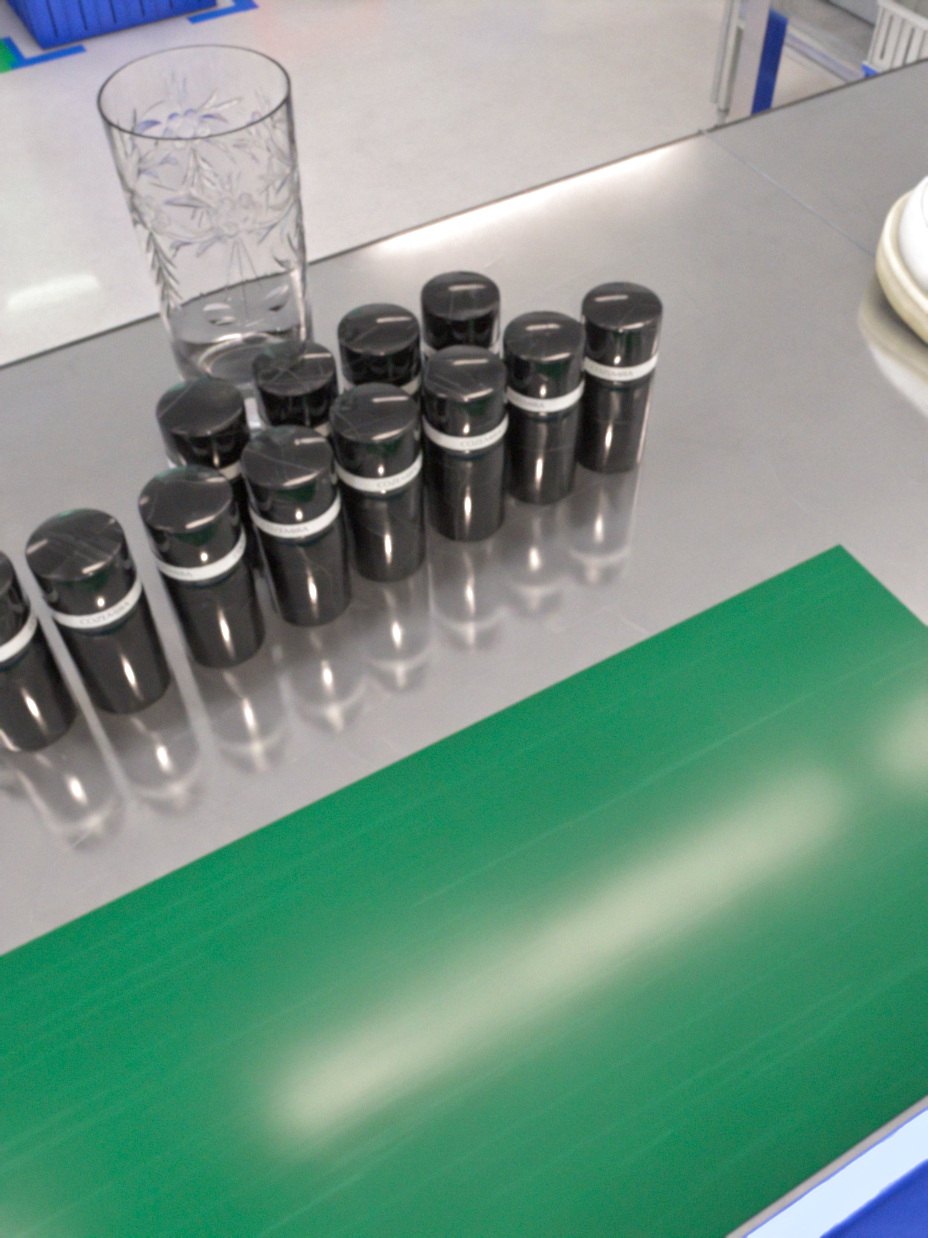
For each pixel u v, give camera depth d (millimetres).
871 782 372
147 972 335
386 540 410
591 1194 297
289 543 381
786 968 334
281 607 410
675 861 355
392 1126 308
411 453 386
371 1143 305
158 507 356
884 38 1401
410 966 336
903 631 410
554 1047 321
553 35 2449
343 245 1975
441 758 379
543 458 432
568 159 2139
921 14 1421
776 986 331
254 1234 292
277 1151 304
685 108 2252
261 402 397
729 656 404
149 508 356
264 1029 325
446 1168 301
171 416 382
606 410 436
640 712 390
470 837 361
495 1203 296
